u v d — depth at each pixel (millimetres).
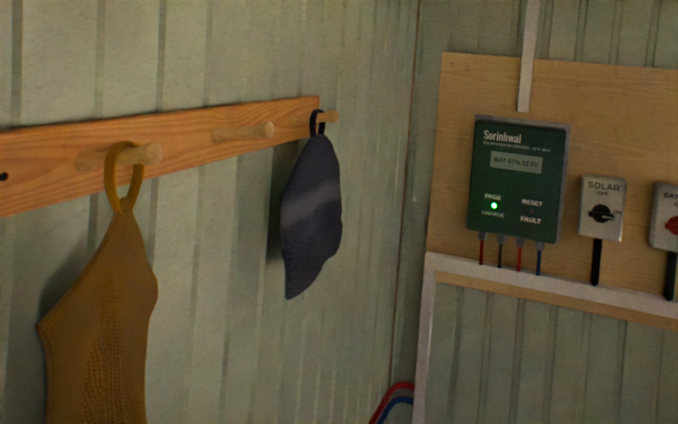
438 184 1644
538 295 1585
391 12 1425
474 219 1549
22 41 522
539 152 1492
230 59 808
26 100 531
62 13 556
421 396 1668
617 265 1525
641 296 1490
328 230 996
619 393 1569
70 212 587
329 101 1131
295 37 976
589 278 1546
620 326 1558
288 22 949
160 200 705
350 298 1352
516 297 1621
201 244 791
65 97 567
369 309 1492
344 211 1262
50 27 546
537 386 1621
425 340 1655
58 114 562
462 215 1630
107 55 608
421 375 1665
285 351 1064
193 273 791
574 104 1529
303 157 897
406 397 1692
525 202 1509
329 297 1232
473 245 1626
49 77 550
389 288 1641
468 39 1615
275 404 1063
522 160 1504
